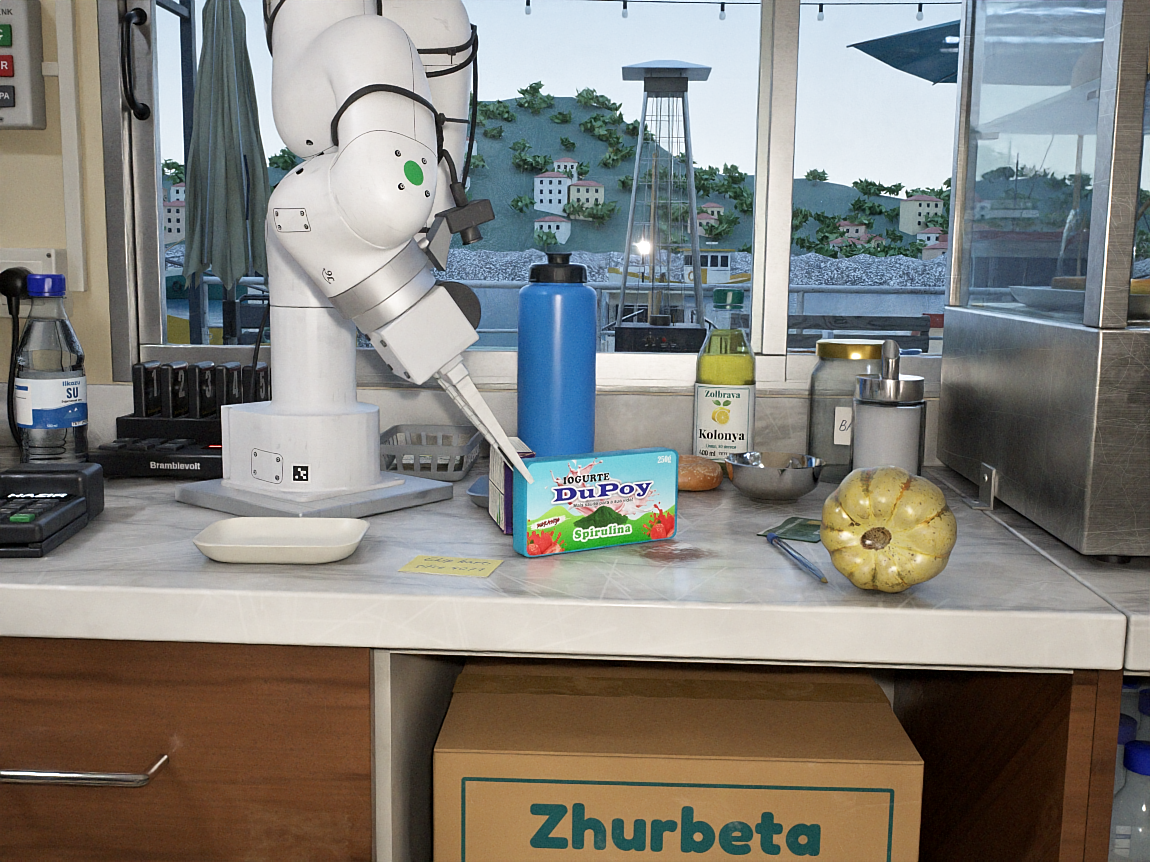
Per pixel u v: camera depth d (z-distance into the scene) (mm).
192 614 850
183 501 1139
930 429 1396
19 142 1422
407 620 842
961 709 1156
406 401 1425
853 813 944
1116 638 817
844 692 1081
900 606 829
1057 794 895
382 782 908
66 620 856
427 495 1149
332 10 867
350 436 1110
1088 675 868
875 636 826
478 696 1060
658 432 1414
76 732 894
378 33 829
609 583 878
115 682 887
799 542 1014
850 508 842
